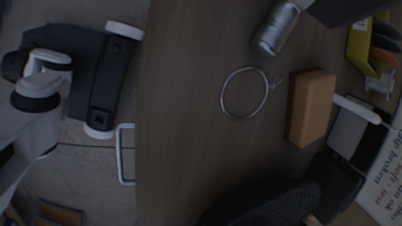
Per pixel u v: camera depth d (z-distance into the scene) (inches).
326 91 6.40
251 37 5.75
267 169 9.24
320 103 6.54
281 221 10.75
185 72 5.55
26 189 35.85
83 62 26.09
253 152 8.16
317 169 10.43
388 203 8.19
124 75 29.34
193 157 7.07
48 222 33.81
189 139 6.64
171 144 6.48
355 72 9.22
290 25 4.84
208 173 7.74
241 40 5.69
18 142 8.45
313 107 6.44
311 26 6.37
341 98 7.66
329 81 6.23
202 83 5.89
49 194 39.85
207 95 6.14
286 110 7.79
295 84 6.74
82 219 43.45
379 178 10.24
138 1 30.27
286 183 6.86
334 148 9.78
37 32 20.09
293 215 10.33
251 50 5.96
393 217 6.88
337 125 9.84
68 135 36.10
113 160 43.06
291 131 7.77
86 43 24.99
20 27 21.45
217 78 5.99
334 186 8.75
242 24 5.45
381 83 8.90
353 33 6.93
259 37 5.10
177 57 5.27
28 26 22.48
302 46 6.63
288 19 4.75
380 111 6.67
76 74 26.40
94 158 40.95
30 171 34.74
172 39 4.99
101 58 26.34
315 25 6.42
